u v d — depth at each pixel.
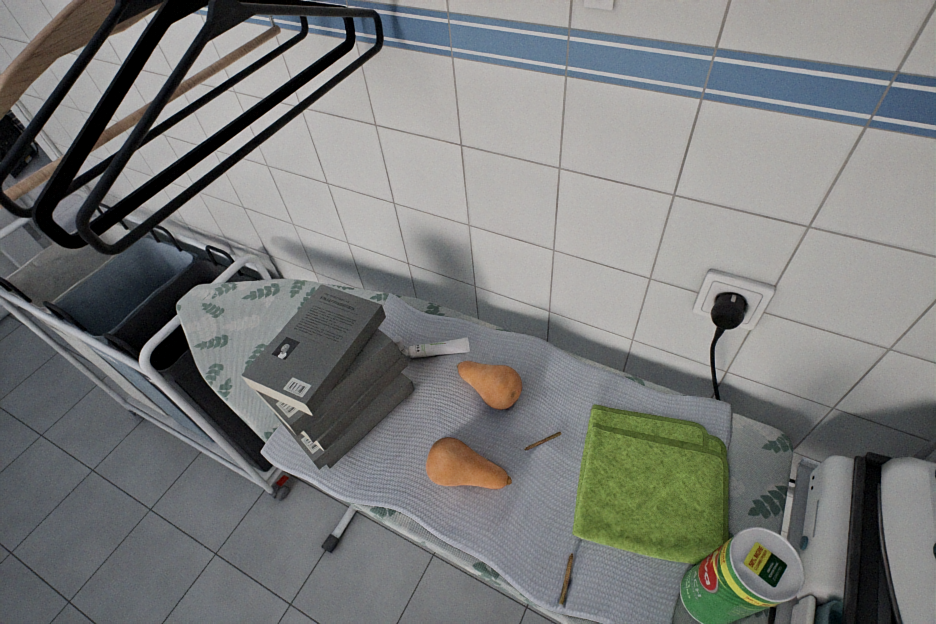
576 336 0.932
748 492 0.709
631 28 0.521
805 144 0.522
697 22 0.490
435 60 0.657
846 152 0.509
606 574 0.657
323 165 0.924
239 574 1.527
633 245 0.720
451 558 0.688
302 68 0.777
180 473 1.746
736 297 0.681
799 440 0.848
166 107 1.031
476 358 0.882
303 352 0.695
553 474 0.744
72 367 2.073
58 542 1.627
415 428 0.807
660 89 0.550
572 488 0.729
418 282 1.053
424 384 0.857
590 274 0.801
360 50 0.702
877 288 0.595
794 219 0.583
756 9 0.461
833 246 0.584
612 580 0.651
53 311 1.234
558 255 0.805
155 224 0.446
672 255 0.700
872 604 0.555
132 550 1.594
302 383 0.662
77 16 0.488
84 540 1.625
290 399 0.656
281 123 0.533
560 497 0.723
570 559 0.665
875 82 0.458
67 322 1.256
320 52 0.738
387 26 0.654
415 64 0.676
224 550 1.574
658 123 0.578
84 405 1.951
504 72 0.623
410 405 0.834
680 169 0.605
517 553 0.680
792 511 0.715
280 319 0.973
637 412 0.791
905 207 0.520
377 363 0.733
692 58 0.514
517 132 0.676
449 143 0.746
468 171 0.767
